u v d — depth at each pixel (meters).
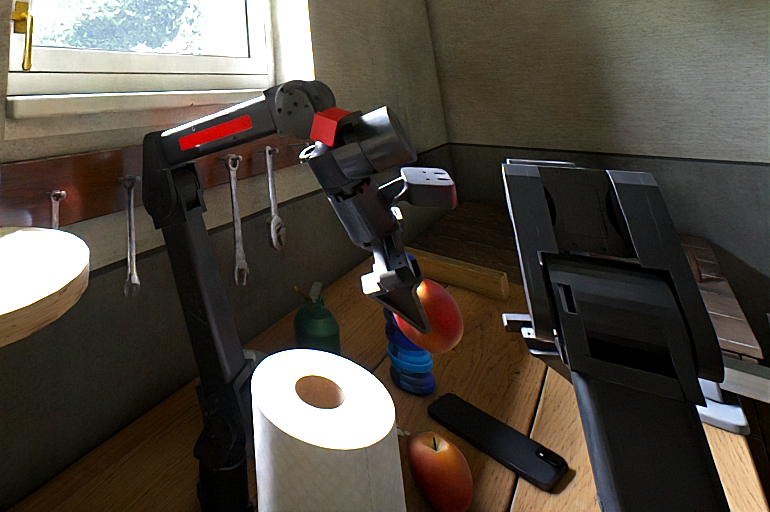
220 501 0.487
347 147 0.465
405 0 1.869
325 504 0.312
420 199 0.447
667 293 0.257
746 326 0.875
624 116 1.541
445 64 1.986
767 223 1.293
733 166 1.352
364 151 0.454
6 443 0.526
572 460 0.557
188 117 0.840
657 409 0.240
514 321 0.518
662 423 0.237
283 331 0.867
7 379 0.539
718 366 0.239
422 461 0.499
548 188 0.324
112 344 0.645
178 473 0.552
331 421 0.343
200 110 0.867
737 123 1.357
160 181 0.592
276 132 0.525
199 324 0.540
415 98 1.740
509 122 1.784
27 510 0.508
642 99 1.514
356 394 0.372
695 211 1.396
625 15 1.572
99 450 0.590
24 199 0.577
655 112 1.488
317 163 0.482
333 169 0.473
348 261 1.158
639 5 1.549
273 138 0.993
